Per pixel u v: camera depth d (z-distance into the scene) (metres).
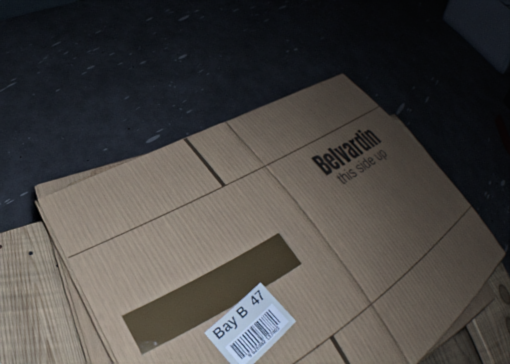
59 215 0.501
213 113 1.189
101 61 1.417
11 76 1.451
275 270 0.406
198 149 0.521
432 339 0.308
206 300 0.406
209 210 0.466
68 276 0.481
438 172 0.418
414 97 1.083
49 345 0.463
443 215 0.382
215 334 0.383
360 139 0.479
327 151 0.480
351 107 0.515
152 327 0.402
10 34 1.623
